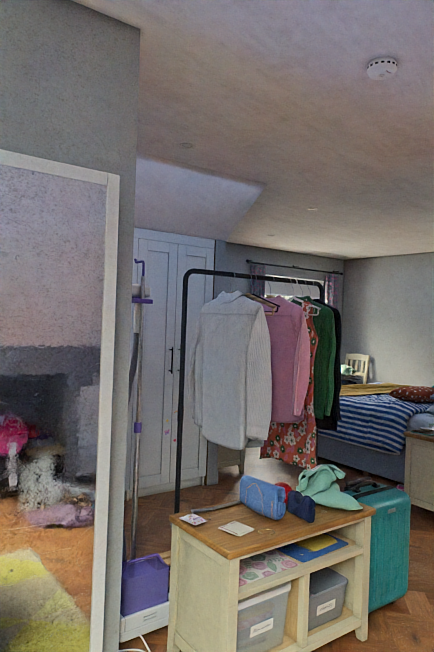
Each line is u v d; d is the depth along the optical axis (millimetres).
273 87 2229
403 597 2574
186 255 3966
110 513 1817
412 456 3695
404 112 2444
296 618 2022
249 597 1891
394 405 4397
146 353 3788
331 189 3879
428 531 3410
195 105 2446
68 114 1680
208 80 2187
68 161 1685
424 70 2042
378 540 2354
